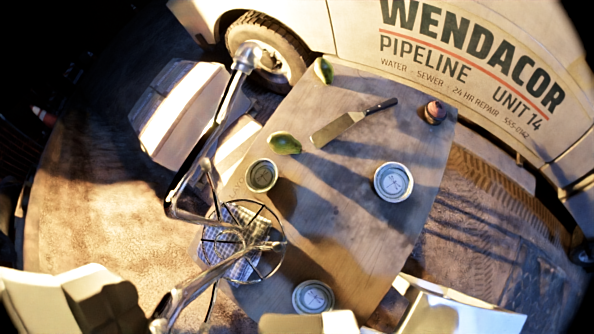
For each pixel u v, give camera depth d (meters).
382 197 0.407
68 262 0.399
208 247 0.437
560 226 0.444
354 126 0.510
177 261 0.947
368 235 0.409
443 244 0.941
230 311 0.815
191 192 1.616
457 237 0.920
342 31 0.726
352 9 0.586
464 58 0.452
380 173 0.435
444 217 0.994
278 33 0.966
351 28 0.683
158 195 1.402
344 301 0.371
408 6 0.434
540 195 0.673
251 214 0.484
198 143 0.077
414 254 0.987
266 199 0.512
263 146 0.572
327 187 0.476
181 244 1.078
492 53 0.336
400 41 0.598
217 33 1.260
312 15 0.723
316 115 0.557
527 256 0.601
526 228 0.683
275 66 1.408
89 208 0.812
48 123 1.198
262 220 0.470
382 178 0.434
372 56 0.765
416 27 0.493
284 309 0.399
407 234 0.382
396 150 0.454
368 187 0.446
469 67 0.464
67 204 0.655
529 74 0.246
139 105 1.470
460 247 0.890
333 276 0.399
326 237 0.436
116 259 0.694
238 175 0.564
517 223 0.739
